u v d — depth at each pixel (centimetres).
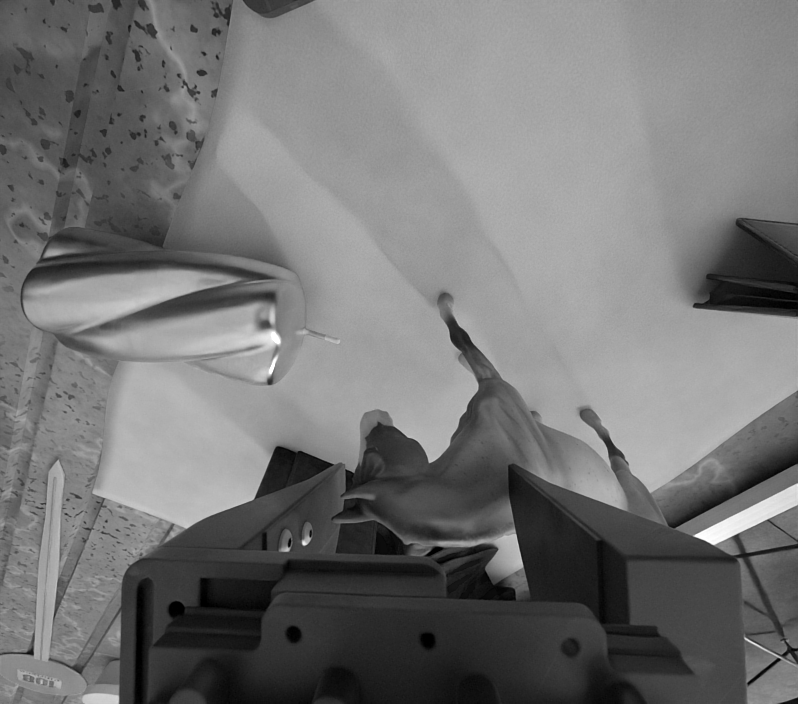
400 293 24.6
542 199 21.2
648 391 27.7
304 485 12.0
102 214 22.8
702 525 32.1
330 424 30.7
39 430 32.8
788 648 209.3
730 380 26.9
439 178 20.9
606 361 26.5
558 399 28.4
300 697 5.6
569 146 19.8
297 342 21.5
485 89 18.7
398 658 5.5
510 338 25.9
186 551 7.4
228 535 8.2
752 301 20.3
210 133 20.2
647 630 6.1
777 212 21.0
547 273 23.4
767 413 28.3
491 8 17.1
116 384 29.6
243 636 6.1
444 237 22.6
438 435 30.8
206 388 29.4
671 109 18.8
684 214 21.3
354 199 21.7
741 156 19.7
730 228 21.6
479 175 20.8
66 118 20.2
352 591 6.3
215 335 18.8
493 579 41.6
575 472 16.9
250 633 6.1
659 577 7.0
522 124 19.4
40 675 62.9
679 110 18.8
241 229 22.9
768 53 17.5
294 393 29.2
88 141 21.4
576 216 21.6
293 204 22.0
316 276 24.2
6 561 46.0
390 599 5.8
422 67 18.4
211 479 35.0
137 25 18.0
